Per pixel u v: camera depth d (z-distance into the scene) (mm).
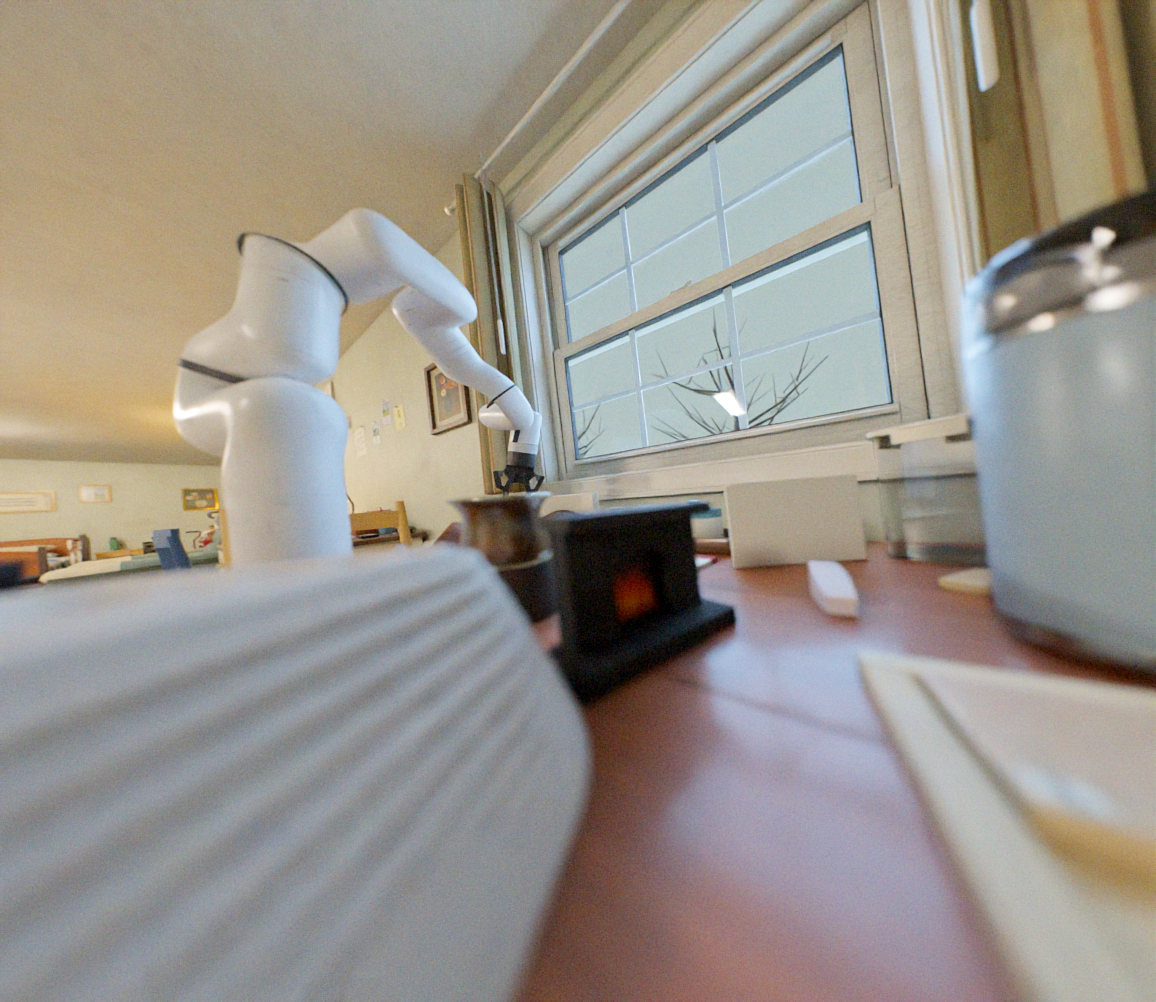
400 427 1545
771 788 94
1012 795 79
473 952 54
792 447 628
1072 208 306
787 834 81
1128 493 123
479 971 53
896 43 506
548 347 1004
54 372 1927
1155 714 96
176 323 1559
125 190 940
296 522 298
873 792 90
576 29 688
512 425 648
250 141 844
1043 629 147
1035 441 143
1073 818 70
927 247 500
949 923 63
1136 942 56
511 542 237
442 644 78
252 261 312
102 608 61
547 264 1037
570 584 160
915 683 122
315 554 307
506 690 86
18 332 1537
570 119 825
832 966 59
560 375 992
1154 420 118
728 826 84
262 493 286
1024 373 144
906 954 59
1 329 1507
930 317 502
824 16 570
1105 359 125
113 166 877
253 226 1084
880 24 518
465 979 52
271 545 286
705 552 451
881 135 553
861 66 563
